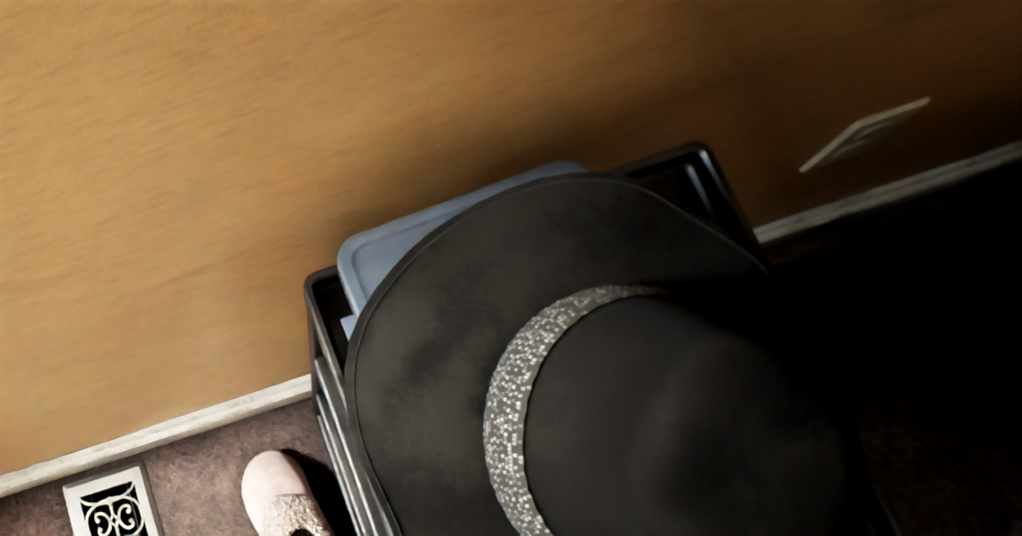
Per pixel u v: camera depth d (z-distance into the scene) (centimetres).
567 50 57.0
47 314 75.9
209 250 72.4
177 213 63.9
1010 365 115.2
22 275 66.7
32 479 136.1
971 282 118.2
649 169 68.0
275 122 55.3
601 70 61.1
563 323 51.5
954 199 120.8
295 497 124.5
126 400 112.4
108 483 138.9
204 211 64.9
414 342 57.6
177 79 47.9
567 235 56.6
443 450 56.6
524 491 51.9
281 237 74.0
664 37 59.0
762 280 56.6
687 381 42.5
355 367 58.9
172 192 60.5
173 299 81.2
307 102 54.1
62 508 140.3
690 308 48.0
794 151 91.0
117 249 67.0
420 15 48.5
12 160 51.0
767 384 41.8
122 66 45.4
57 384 96.9
